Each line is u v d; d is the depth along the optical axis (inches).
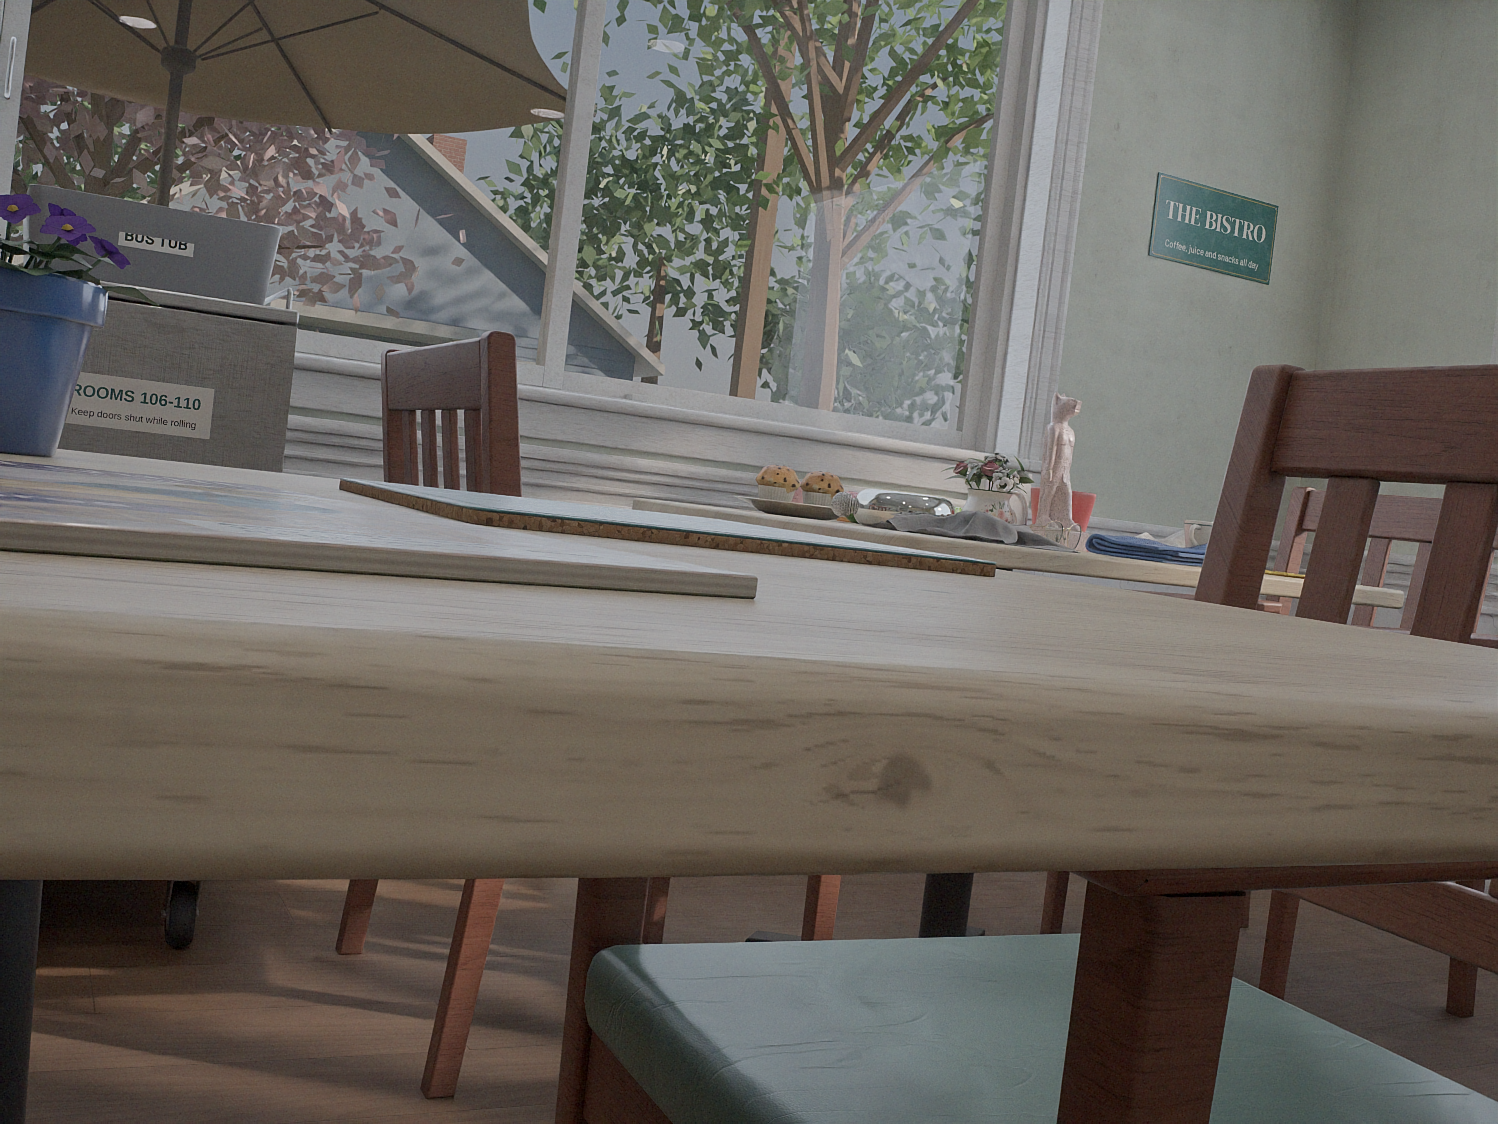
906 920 110.21
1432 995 105.25
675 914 104.74
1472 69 134.20
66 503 10.06
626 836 6.74
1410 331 138.44
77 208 77.64
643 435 115.91
